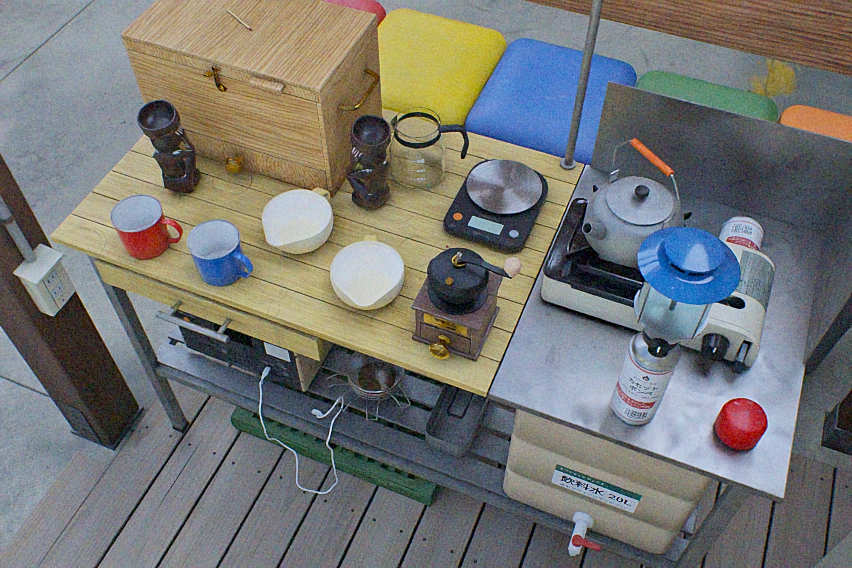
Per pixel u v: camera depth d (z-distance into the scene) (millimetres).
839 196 1391
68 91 2867
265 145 1476
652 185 1256
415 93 1980
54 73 2929
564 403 1248
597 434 1222
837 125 1904
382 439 1700
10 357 2192
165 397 1909
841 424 1943
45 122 2768
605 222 1232
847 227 1290
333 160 1459
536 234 1458
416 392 1769
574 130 1487
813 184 1393
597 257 1322
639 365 1114
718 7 1332
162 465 1991
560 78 2011
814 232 1459
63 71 2935
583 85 1408
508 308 1358
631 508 1446
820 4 1265
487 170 1514
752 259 1317
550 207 1497
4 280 1507
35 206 2530
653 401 1172
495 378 1275
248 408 1776
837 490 1946
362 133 1379
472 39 2109
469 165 1565
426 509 1920
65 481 1971
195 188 1530
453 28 2139
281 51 1376
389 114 1656
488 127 1919
